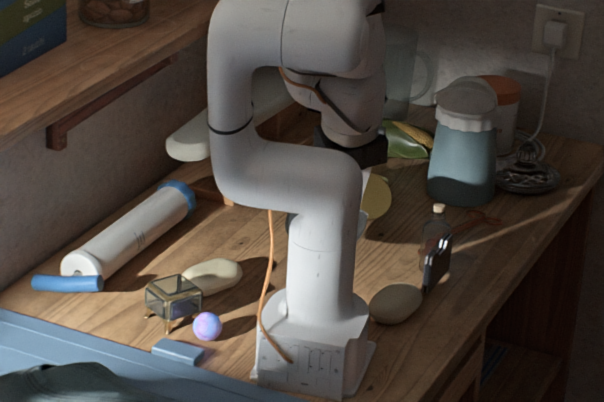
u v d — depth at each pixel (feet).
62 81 5.634
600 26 8.206
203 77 7.915
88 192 7.099
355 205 5.817
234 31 5.402
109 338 6.273
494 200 7.698
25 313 6.418
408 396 6.004
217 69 5.499
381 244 7.184
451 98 7.236
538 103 8.522
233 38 5.411
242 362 6.163
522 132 8.489
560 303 8.835
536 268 8.818
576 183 7.945
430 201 7.645
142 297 6.598
